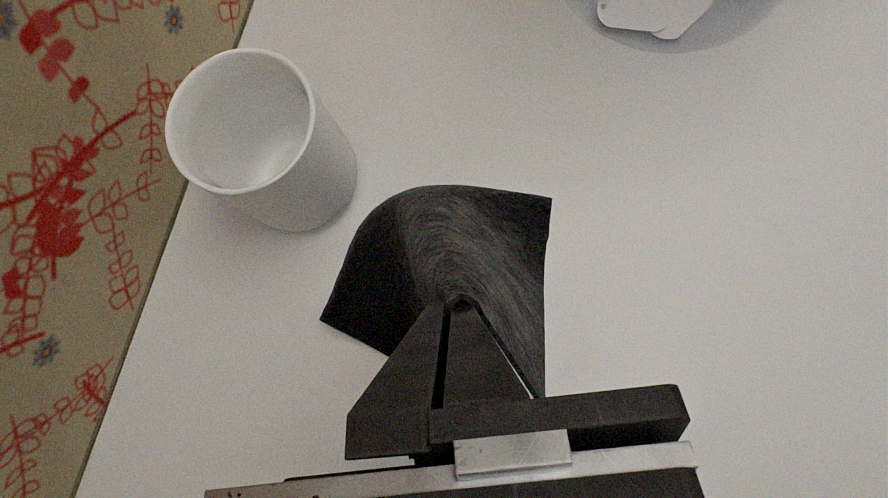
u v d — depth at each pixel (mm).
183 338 358
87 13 272
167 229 371
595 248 339
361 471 130
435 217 281
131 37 302
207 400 348
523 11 376
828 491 299
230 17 382
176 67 342
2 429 283
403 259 329
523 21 375
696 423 313
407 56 379
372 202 362
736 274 327
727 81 350
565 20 371
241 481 336
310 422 338
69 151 281
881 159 330
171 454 344
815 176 333
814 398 309
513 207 330
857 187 329
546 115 360
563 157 353
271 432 340
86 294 315
